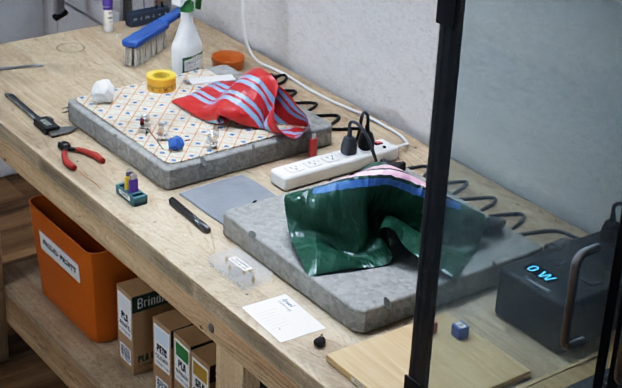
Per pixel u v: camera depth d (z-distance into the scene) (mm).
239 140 2639
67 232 3299
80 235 3325
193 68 3012
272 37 3179
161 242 2354
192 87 2874
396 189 2255
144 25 3351
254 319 2140
